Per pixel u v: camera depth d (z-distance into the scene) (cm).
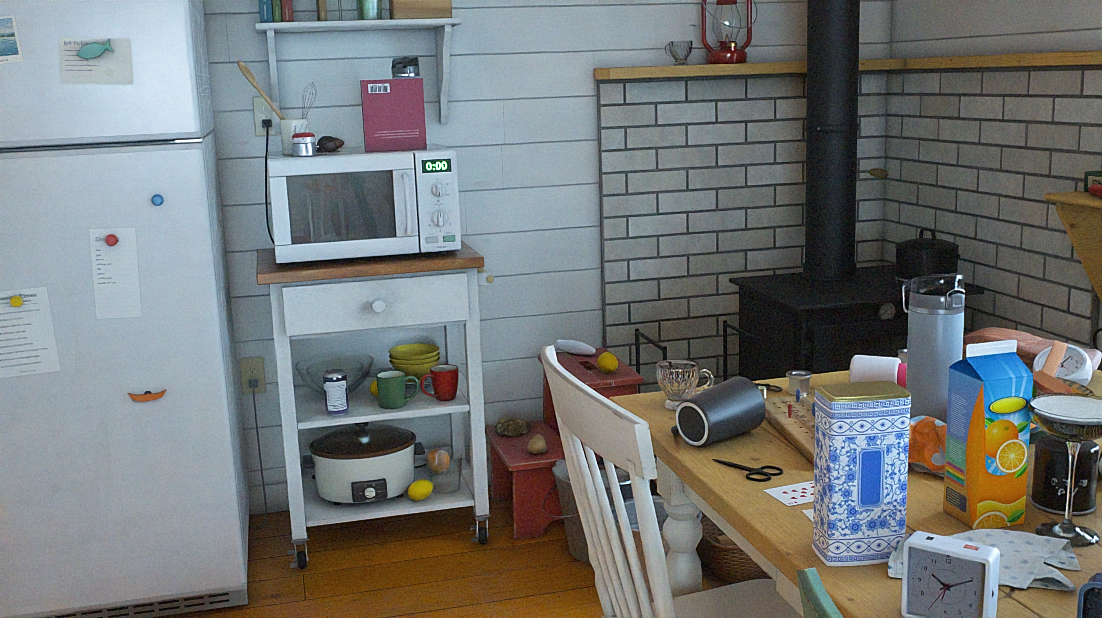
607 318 361.1
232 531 270.0
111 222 249.2
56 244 247.2
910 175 361.4
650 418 182.2
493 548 314.6
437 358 328.8
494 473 348.3
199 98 256.2
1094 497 137.3
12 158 241.4
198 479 265.5
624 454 137.8
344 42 326.1
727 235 366.3
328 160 287.0
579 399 144.5
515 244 351.2
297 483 300.4
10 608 260.0
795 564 127.0
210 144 288.0
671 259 362.9
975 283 332.3
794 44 362.3
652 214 359.0
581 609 276.4
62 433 255.4
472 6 333.5
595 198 355.0
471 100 339.3
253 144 325.1
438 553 312.4
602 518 161.4
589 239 357.1
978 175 327.2
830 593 119.3
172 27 244.6
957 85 332.4
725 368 343.3
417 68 314.5
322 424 299.5
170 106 247.7
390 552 314.1
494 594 286.1
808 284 328.4
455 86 336.9
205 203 253.9
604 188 352.4
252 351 336.7
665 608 142.5
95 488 259.7
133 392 257.7
